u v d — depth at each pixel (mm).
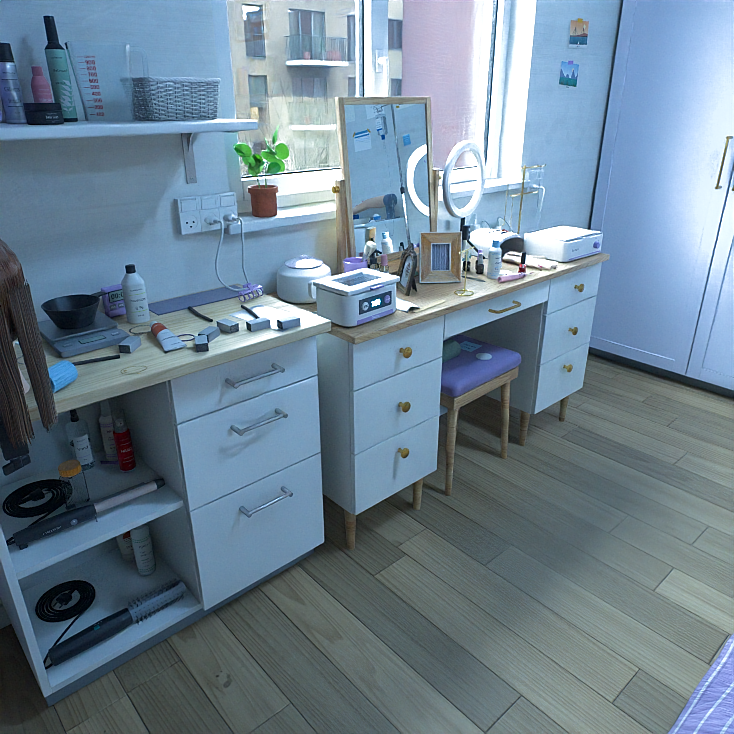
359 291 1556
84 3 1329
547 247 2220
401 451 1801
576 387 2518
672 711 1395
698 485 2205
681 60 2566
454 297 1826
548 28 2414
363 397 1647
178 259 1655
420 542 1928
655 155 2748
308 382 1583
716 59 2471
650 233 2860
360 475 1739
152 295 1636
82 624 1522
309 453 1664
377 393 1681
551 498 2137
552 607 1681
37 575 1640
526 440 2498
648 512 2063
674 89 2616
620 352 3131
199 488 1448
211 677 1481
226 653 1545
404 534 1963
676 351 2920
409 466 1888
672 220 2769
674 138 2669
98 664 1426
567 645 1564
